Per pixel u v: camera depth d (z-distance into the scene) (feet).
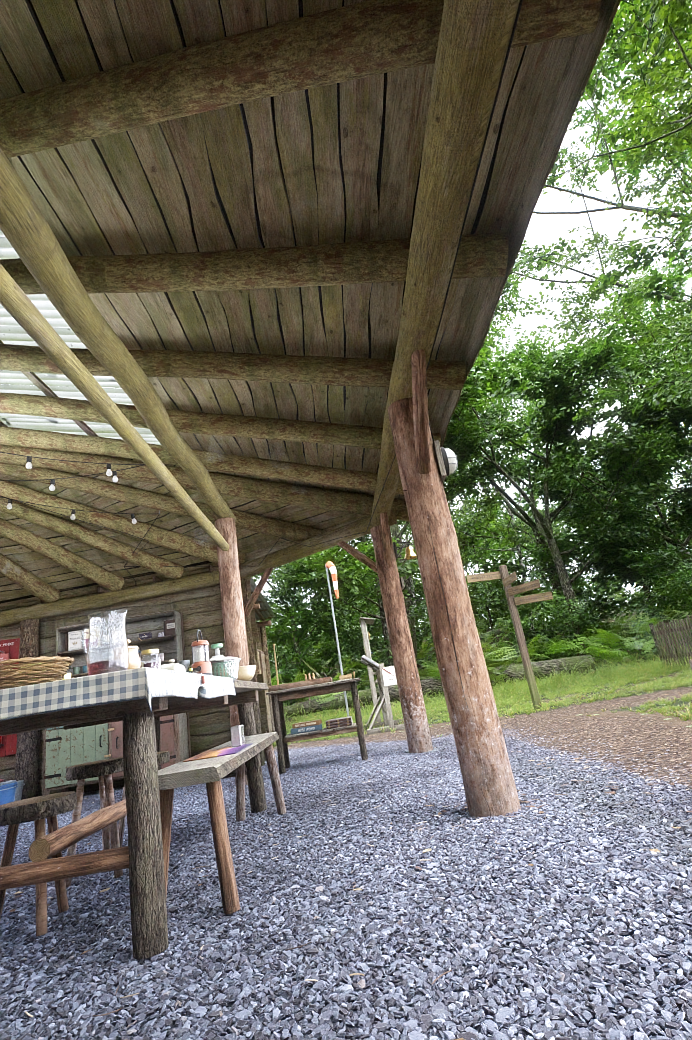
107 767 7.929
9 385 12.703
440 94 4.836
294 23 5.036
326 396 12.256
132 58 5.745
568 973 3.554
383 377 10.136
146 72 5.397
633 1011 3.098
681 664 36.935
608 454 59.889
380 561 17.622
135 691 4.828
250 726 11.156
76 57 5.691
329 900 5.493
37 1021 4.089
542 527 61.459
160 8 5.230
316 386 11.867
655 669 36.533
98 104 5.590
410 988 3.669
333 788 12.053
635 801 7.369
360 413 12.959
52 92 5.682
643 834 5.971
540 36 4.783
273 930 4.982
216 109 6.142
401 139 6.387
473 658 8.377
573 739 13.592
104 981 4.504
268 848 7.907
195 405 12.962
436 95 4.882
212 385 12.034
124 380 9.723
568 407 61.938
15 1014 4.207
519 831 6.759
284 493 17.329
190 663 20.556
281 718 17.660
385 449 12.136
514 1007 3.295
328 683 16.709
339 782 12.728
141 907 4.926
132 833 5.163
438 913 4.927
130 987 4.298
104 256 8.082
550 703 25.262
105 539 19.342
